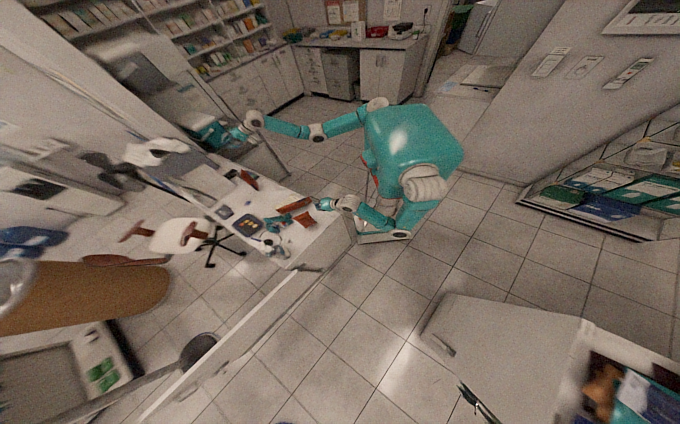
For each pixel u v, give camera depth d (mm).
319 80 3138
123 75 929
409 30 2223
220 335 1487
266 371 1317
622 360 487
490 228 1657
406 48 2099
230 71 2445
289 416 1174
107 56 871
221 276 1768
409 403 1132
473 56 3532
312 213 983
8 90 1659
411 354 1257
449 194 1913
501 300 1352
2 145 1749
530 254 1494
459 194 1896
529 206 1691
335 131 870
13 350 1658
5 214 2056
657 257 1363
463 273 1487
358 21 2324
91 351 1428
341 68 2742
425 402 1124
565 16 895
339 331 1388
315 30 2920
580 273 1375
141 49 1222
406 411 1115
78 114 2014
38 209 2213
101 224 2408
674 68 866
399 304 1430
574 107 1155
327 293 1549
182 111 1576
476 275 1465
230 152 1895
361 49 2345
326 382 1239
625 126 1112
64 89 1861
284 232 942
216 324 1537
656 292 1255
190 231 1282
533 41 1031
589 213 1446
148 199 2553
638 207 1294
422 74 2682
